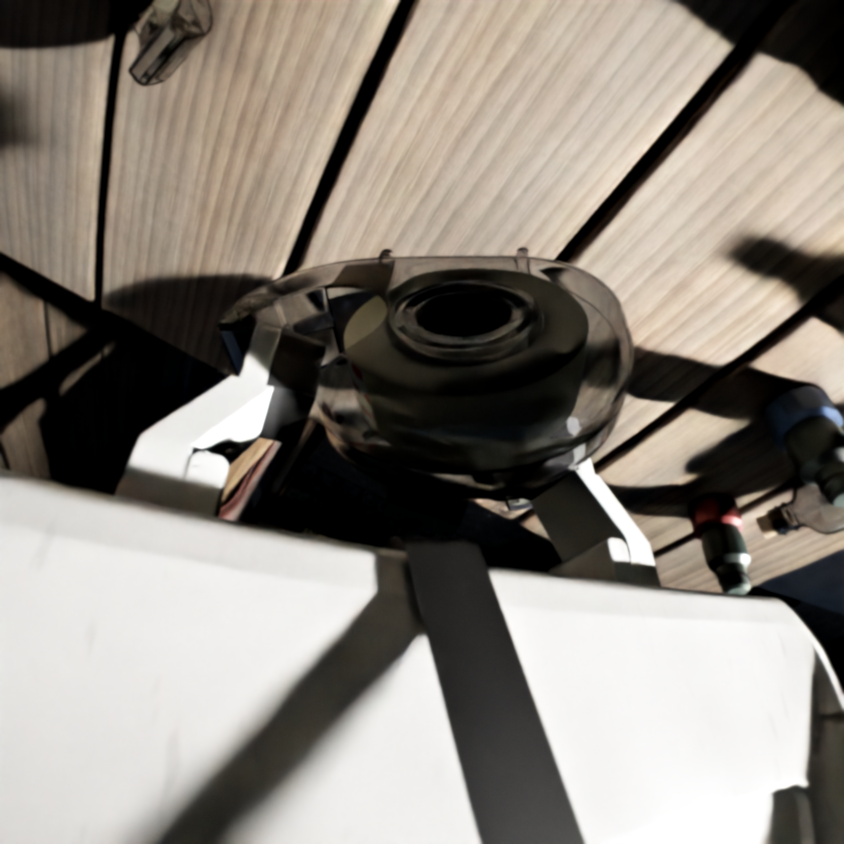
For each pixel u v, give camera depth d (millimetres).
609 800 54
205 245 224
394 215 199
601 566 92
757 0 121
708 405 238
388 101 166
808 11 119
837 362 204
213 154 191
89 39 160
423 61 155
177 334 270
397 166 184
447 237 202
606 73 147
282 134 181
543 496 112
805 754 73
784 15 123
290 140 182
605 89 151
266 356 82
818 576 489
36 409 663
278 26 152
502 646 57
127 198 211
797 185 157
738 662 79
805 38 124
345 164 186
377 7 144
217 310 252
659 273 194
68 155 198
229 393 74
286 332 89
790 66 131
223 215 211
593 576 93
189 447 65
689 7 127
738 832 60
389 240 207
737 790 62
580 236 201
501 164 176
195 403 70
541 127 164
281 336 87
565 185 177
